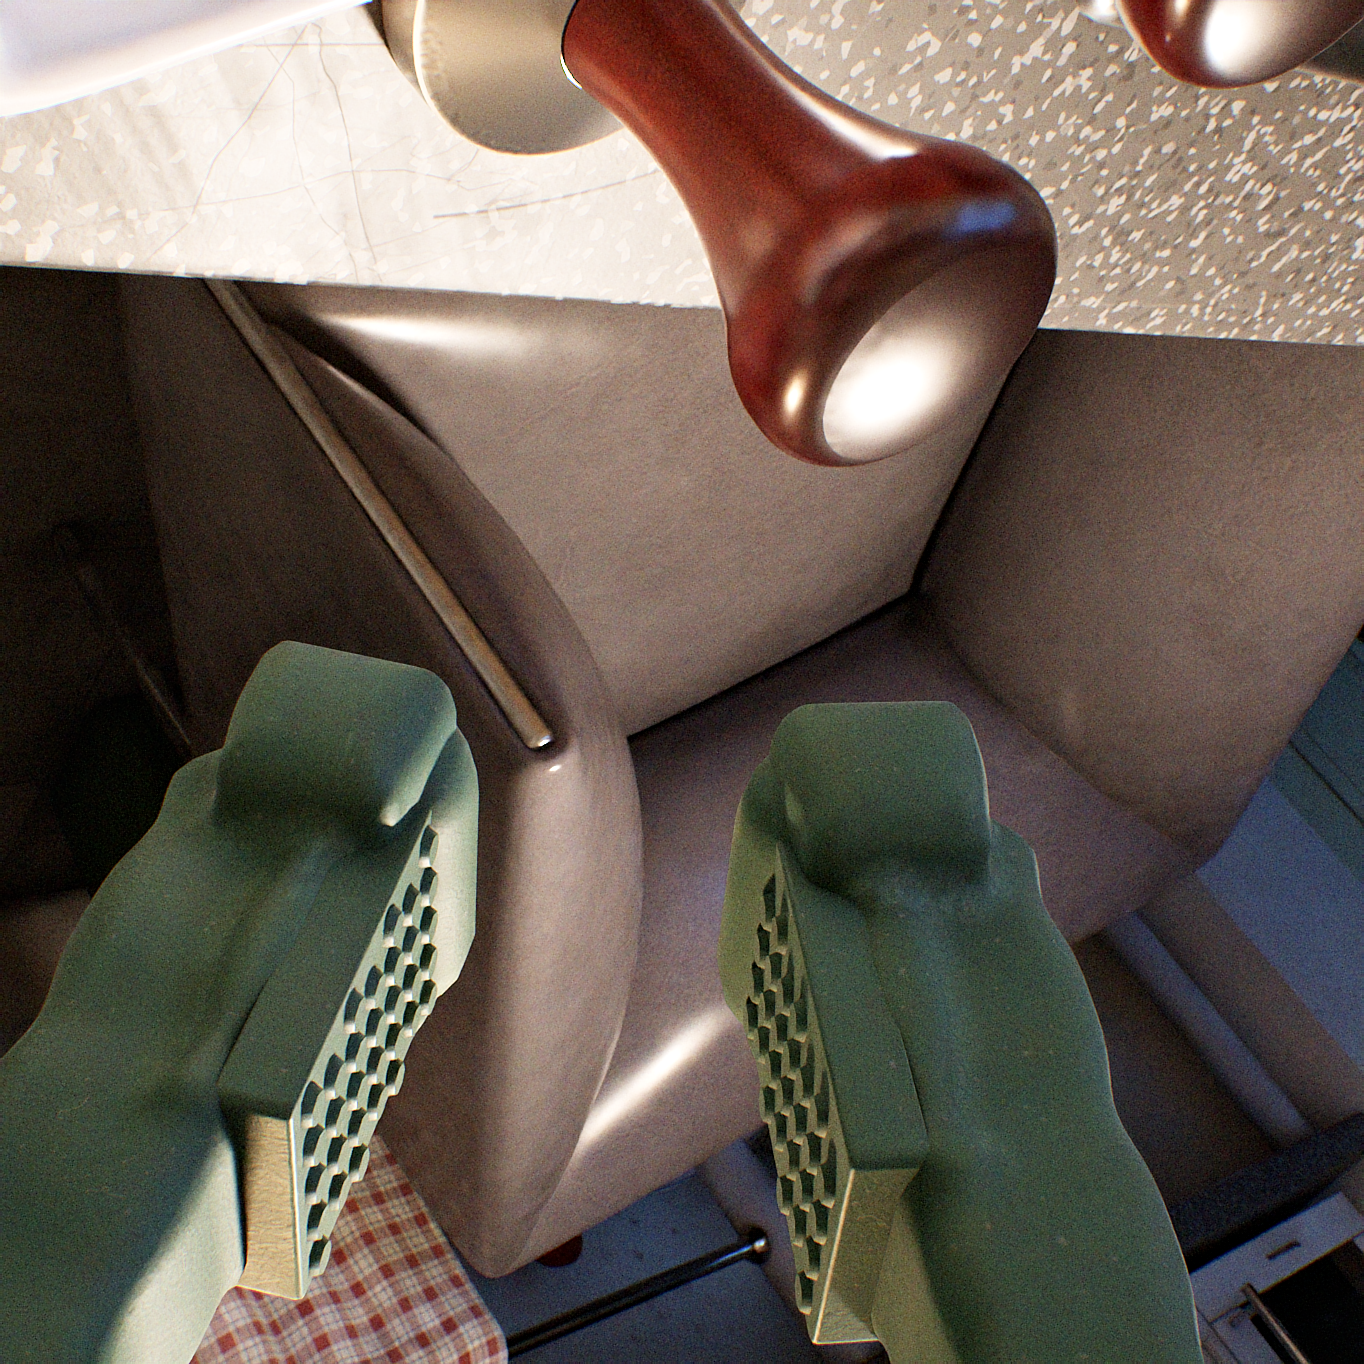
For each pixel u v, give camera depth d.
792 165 0.255
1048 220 0.256
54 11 0.203
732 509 1.313
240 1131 0.139
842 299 0.244
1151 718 1.522
